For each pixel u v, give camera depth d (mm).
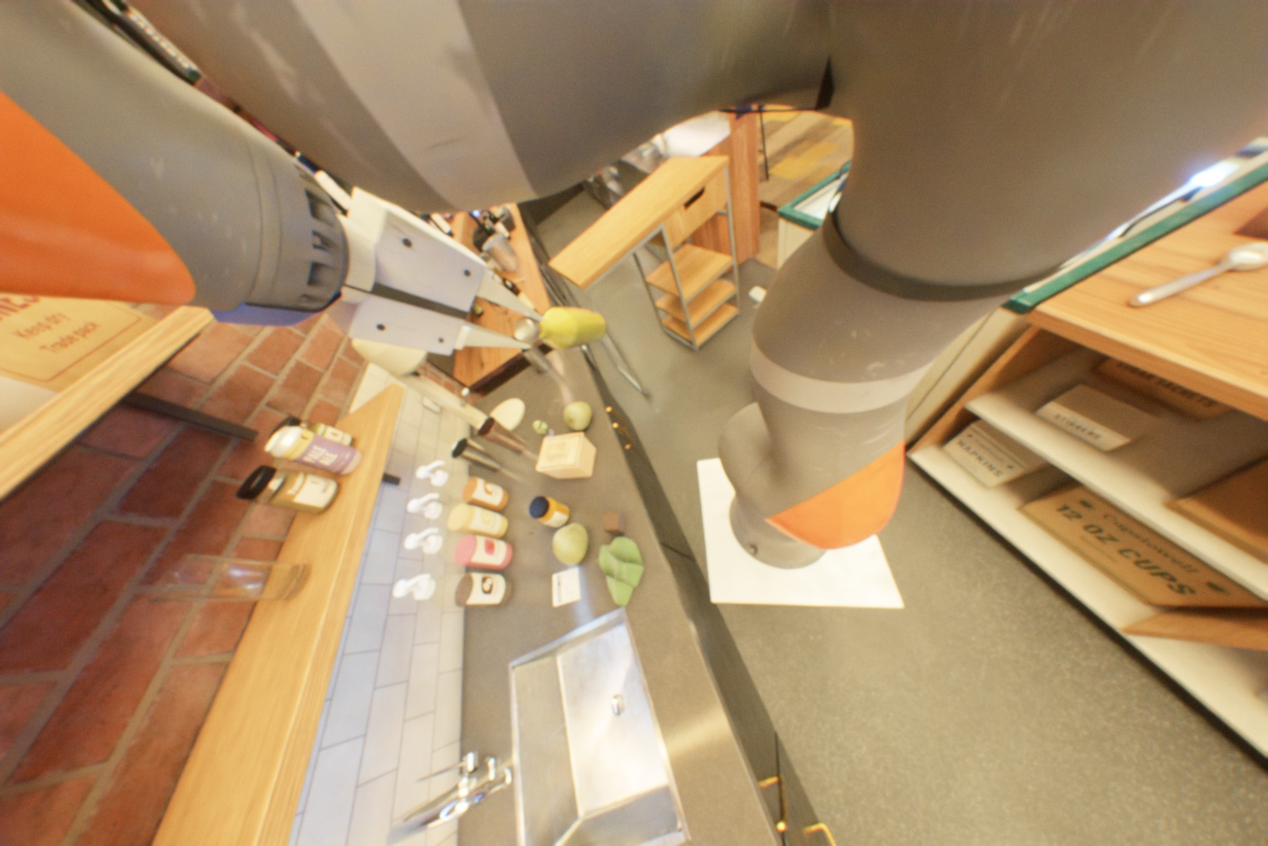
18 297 371
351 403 920
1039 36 68
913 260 116
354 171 88
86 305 415
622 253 1453
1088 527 864
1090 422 743
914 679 1026
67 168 96
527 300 1524
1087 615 943
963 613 1053
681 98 114
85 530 437
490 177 98
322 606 452
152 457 526
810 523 322
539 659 810
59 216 99
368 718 589
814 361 193
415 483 963
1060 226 93
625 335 2693
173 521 510
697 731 541
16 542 388
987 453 1023
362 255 194
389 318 235
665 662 612
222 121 130
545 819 624
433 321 266
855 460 254
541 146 91
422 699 684
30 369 356
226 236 131
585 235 1708
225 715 424
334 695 564
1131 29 61
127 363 396
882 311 141
